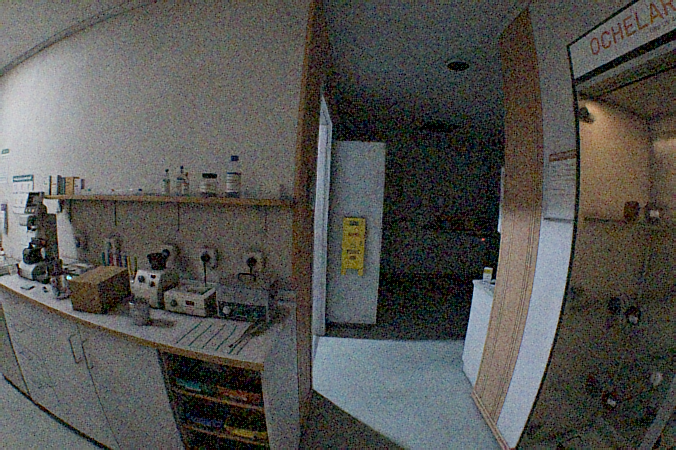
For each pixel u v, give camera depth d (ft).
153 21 3.875
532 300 4.163
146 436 2.656
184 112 4.038
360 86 9.630
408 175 16.998
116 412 2.634
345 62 7.715
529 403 3.630
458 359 7.563
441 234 16.383
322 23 4.970
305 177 4.651
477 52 6.270
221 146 4.086
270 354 2.739
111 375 2.575
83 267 3.632
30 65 3.862
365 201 9.400
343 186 9.364
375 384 6.446
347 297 9.663
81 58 3.904
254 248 4.210
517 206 4.899
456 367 7.134
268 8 3.889
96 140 4.064
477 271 16.649
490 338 5.481
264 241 4.200
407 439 4.521
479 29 5.209
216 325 3.121
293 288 4.246
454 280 16.277
